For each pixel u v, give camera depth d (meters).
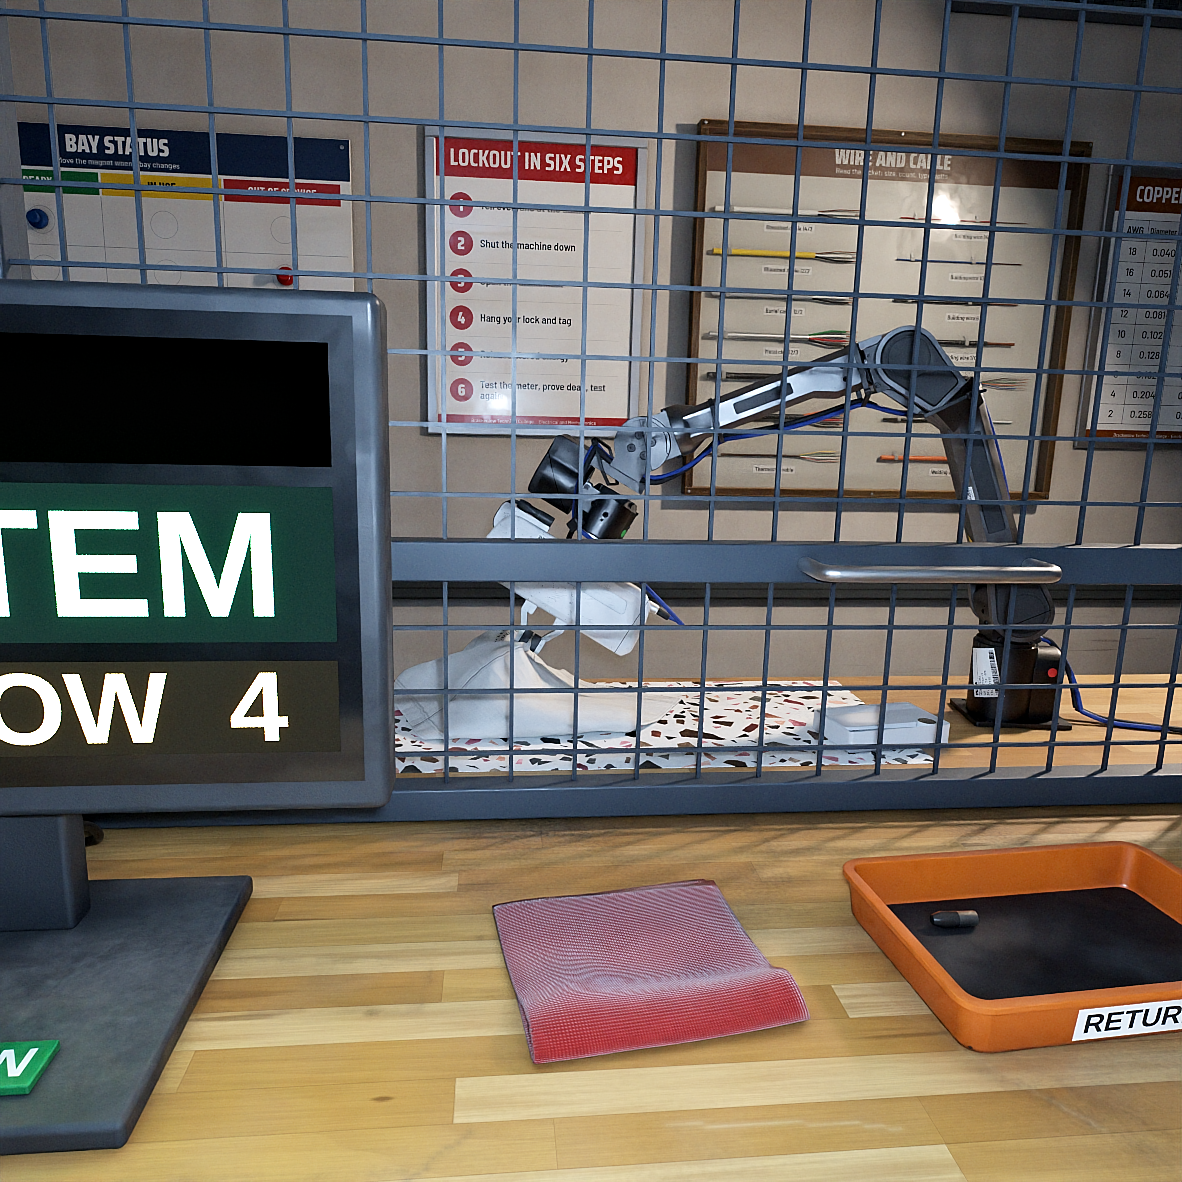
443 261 0.620
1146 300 2.318
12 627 0.444
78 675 0.452
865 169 0.637
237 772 0.471
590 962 0.512
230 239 2.060
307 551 0.451
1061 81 0.636
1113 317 2.318
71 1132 0.377
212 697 0.461
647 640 2.367
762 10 2.092
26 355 0.420
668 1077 0.432
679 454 0.941
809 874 0.626
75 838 0.517
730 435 0.966
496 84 2.065
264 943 0.531
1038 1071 0.442
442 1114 0.406
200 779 0.469
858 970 0.519
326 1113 0.405
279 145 2.032
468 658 0.944
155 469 0.437
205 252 2.060
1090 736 0.914
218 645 0.457
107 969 0.481
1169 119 2.239
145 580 0.446
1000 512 0.908
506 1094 0.419
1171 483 2.433
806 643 2.415
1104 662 2.519
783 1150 0.391
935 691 1.052
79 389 0.425
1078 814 0.732
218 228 0.601
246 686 0.462
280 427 0.438
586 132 0.610
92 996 0.459
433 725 0.870
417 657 2.312
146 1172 0.372
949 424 0.893
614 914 0.561
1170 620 2.514
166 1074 0.426
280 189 2.050
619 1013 0.456
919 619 2.435
